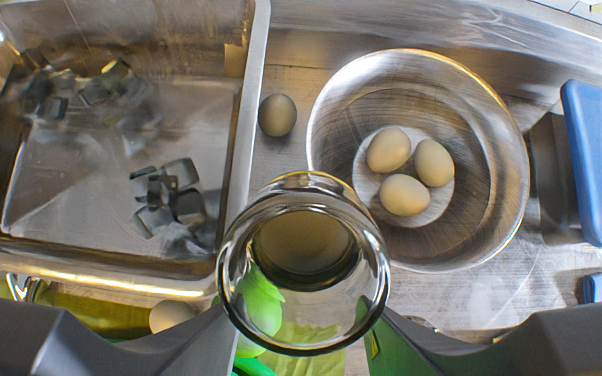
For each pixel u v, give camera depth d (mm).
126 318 348
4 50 329
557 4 322
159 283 221
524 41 353
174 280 223
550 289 380
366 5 341
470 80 369
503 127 362
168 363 72
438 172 370
